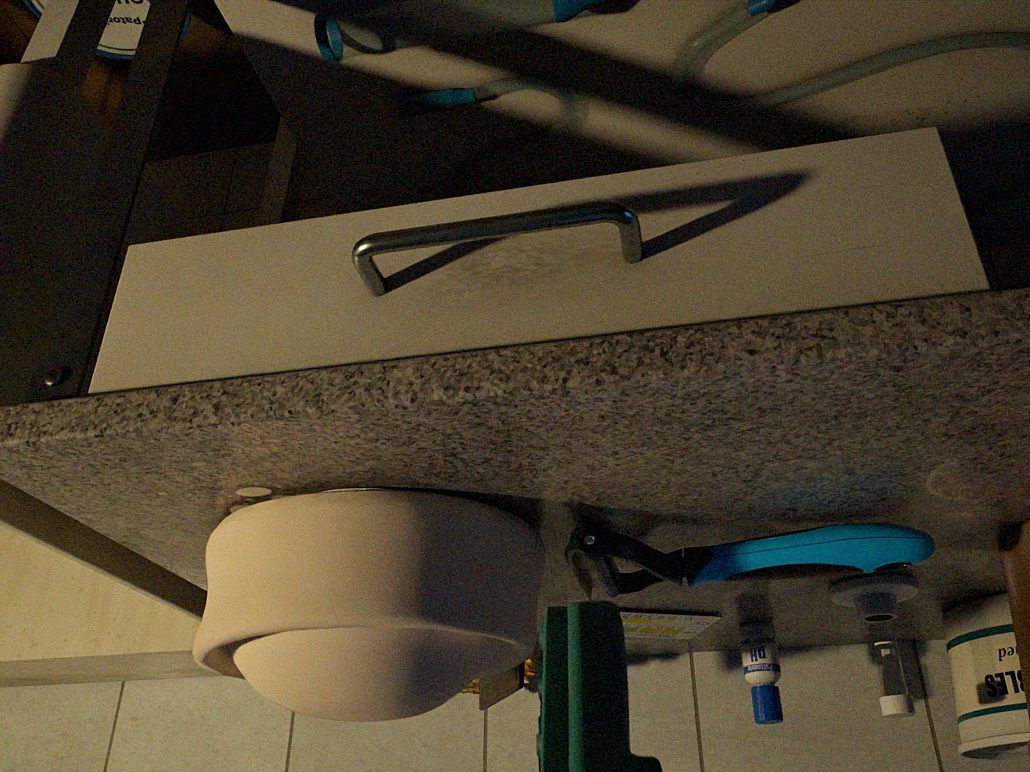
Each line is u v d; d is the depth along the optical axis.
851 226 0.399
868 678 0.775
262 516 0.460
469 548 0.455
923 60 0.748
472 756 0.811
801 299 0.385
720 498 0.479
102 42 1.018
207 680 0.900
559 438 0.412
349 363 0.419
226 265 0.468
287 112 0.794
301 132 0.815
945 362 0.353
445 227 0.396
